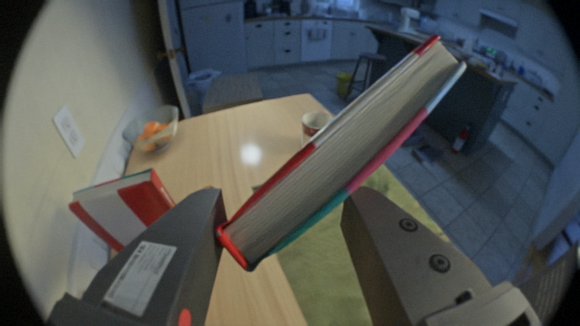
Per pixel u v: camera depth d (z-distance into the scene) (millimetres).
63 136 261
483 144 1855
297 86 2794
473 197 1370
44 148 200
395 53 2275
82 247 250
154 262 52
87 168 346
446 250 58
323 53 3427
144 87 834
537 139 1807
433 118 2063
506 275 838
